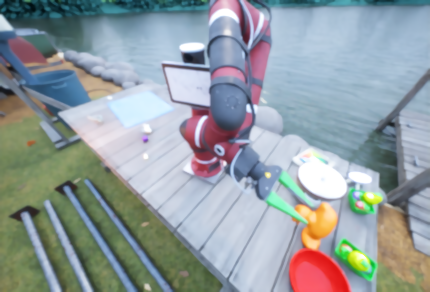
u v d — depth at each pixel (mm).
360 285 527
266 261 580
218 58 333
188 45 489
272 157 970
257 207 734
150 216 1245
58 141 1874
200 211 726
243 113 315
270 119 2119
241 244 623
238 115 306
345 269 559
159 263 1017
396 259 1009
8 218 1253
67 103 1875
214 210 728
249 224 679
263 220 690
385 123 2409
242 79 330
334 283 510
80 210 1218
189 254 1051
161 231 1161
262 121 2125
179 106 1489
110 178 1527
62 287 938
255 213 714
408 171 1511
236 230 662
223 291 847
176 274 974
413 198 1306
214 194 789
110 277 969
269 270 561
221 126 315
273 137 1114
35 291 927
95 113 1411
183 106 1477
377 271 968
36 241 1063
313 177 655
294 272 546
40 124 2123
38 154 1796
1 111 2567
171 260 1028
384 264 992
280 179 430
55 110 1883
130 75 3388
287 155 980
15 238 1143
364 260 486
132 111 1416
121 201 1345
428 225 1149
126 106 1489
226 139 366
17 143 1949
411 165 1566
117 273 943
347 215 700
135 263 1019
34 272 994
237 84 307
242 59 351
